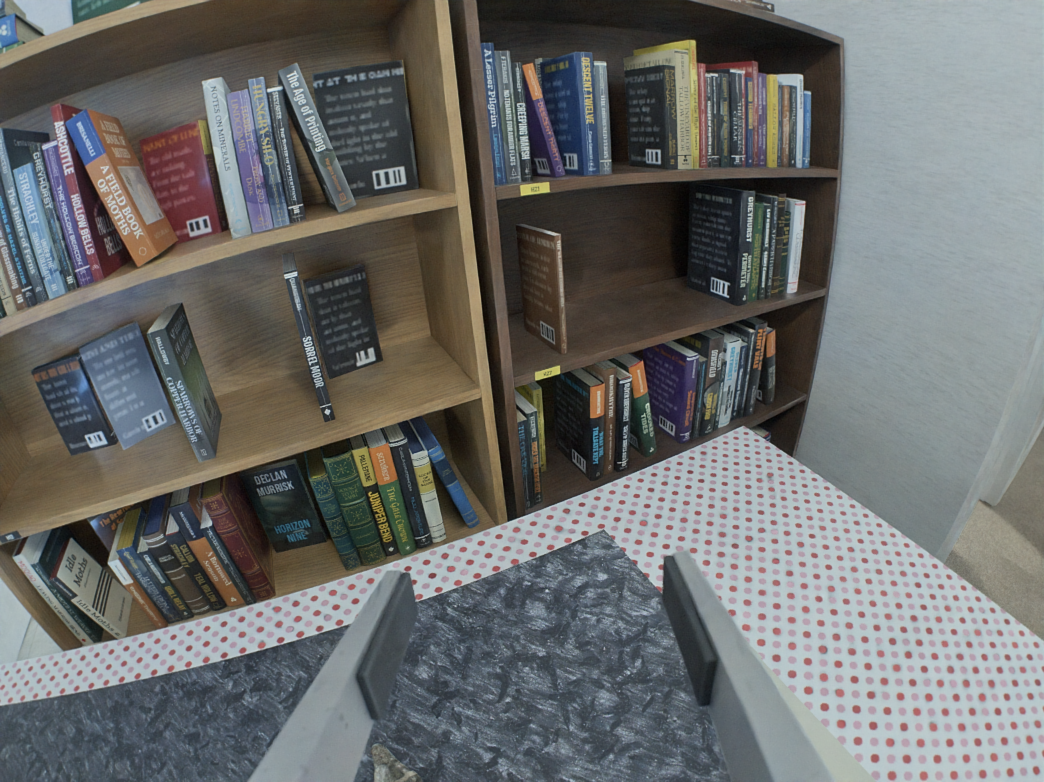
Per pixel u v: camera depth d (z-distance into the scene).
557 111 0.714
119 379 0.662
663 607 0.517
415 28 0.580
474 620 0.529
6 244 0.411
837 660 0.412
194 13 0.412
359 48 0.688
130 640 0.494
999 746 0.265
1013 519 1.427
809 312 1.128
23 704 0.378
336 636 0.516
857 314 1.029
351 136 0.680
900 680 0.369
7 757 0.310
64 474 0.635
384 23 0.672
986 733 0.282
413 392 0.769
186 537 0.683
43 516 0.539
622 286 1.116
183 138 0.571
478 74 0.561
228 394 0.832
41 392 0.622
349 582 0.590
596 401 0.916
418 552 0.874
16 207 0.396
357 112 0.665
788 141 0.859
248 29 0.536
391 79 0.654
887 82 0.745
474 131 0.602
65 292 0.470
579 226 1.006
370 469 0.779
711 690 0.067
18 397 0.647
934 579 0.462
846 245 1.000
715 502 0.655
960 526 0.969
